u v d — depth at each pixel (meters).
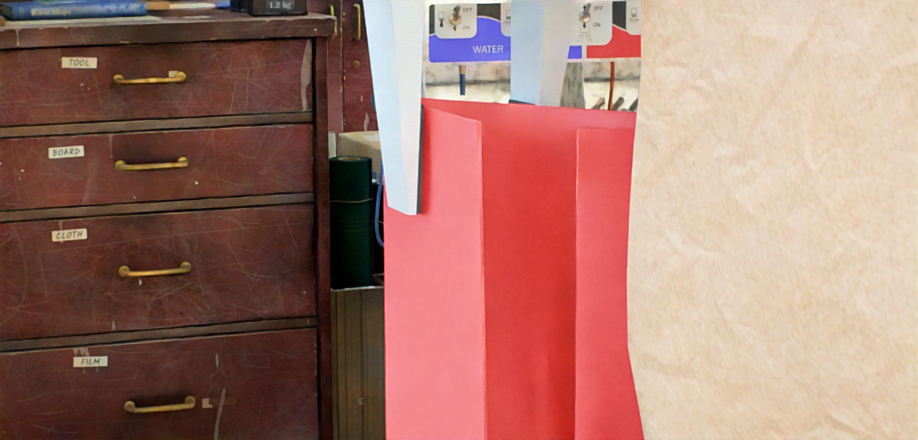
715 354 0.371
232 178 2.865
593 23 2.518
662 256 0.385
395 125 0.536
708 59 0.363
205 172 2.849
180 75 2.801
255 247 2.897
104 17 2.868
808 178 0.333
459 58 2.474
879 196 0.317
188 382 2.894
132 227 2.823
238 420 2.934
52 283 2.793
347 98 5.650
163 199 2.833
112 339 2.844
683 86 0.375
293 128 2.886
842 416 0.336
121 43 2.742
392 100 0.535
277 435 2.961
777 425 0.357
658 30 0.381
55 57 2.739
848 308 0.327
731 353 0.366
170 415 2.893
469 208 0.515
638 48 2.542
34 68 2.730
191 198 2.849
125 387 2.860
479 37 2.477
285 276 2.922
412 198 0.537
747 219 0.352
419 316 0.555
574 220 0.542
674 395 0.386
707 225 0.369
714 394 0.374
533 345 0.558
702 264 0.372
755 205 0.350
